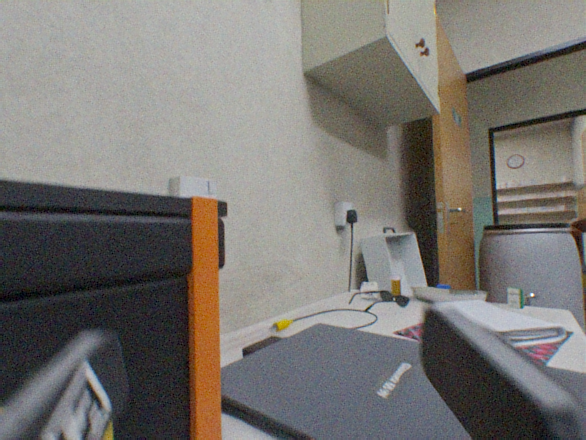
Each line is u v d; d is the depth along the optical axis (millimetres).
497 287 1810
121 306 199
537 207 5859
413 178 1939
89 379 68
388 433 277
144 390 208
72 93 459
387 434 276
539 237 1690
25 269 157
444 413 305
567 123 5576
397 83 1053
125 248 197
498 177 6251
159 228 216
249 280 737
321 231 1013
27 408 55
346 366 419
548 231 1676
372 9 824
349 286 1069
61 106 447
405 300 787
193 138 627
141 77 545
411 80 1035
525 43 1928
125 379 84
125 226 197
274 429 302
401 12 921
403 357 444
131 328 203
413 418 298
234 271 700
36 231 161
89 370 68
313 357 452
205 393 238
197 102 639
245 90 756
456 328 71
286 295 848
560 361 457
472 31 2111
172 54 597
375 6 819
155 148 560
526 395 51
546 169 5784
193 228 237
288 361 440
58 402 58
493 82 3229
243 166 738
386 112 1301
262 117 802
